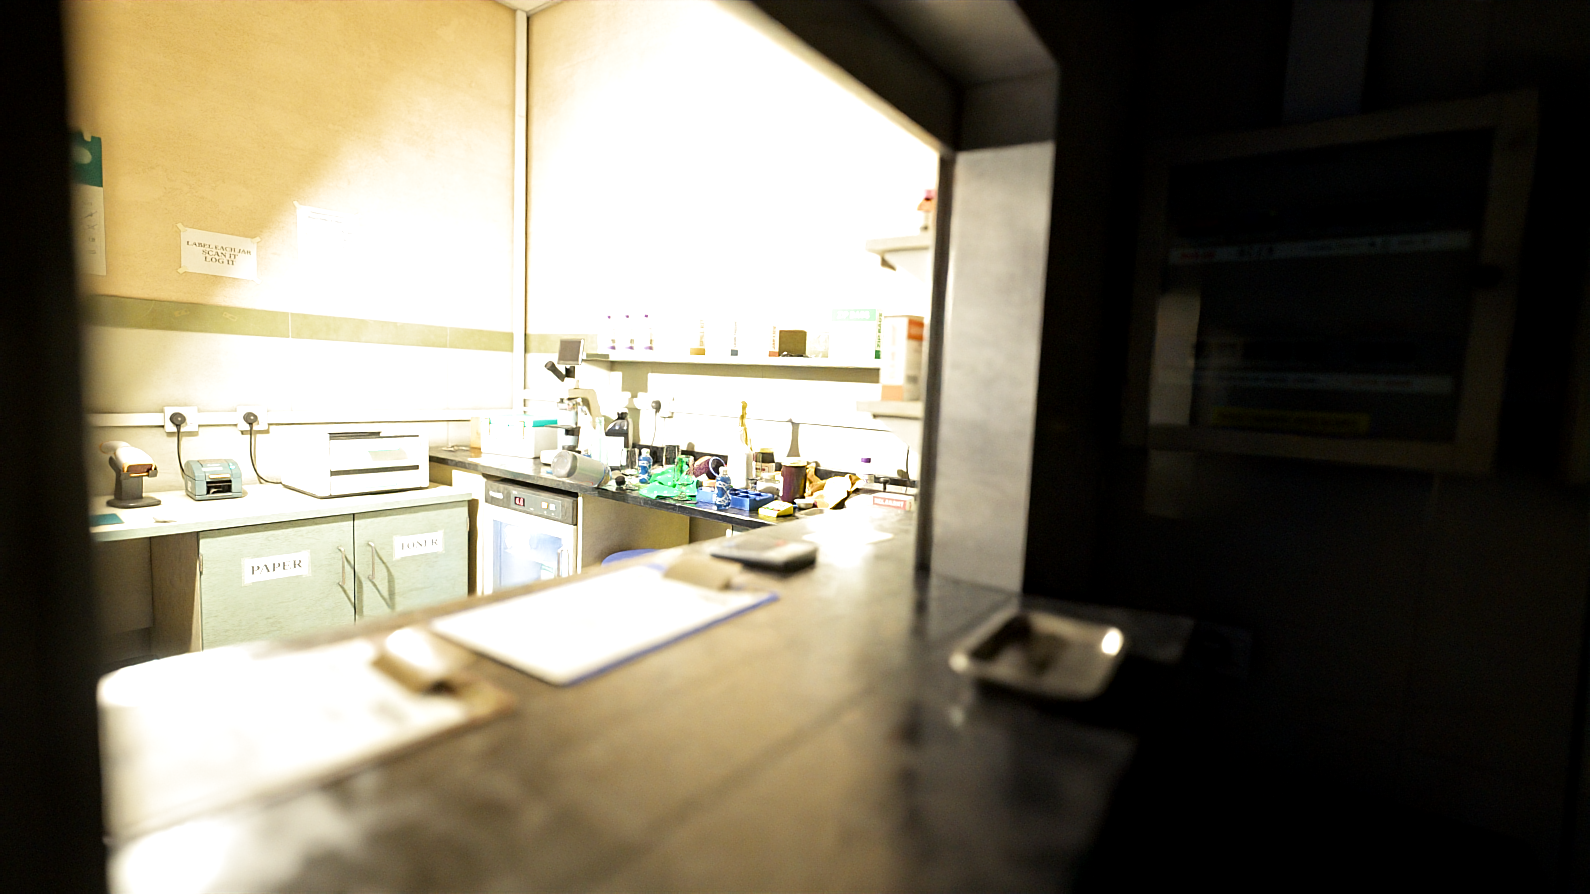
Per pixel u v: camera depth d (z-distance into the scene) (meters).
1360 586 1.091
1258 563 1.169
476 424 3.111
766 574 0.984
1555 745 0.973
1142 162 1.243
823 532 1.275
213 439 2.474
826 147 2.348
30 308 0.198
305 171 2.631
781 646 0.718
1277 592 1.156
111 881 0.216
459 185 3.103
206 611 2.015
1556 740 0.972
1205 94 1.182
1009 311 0.931
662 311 2.852
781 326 2.496
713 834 0.418
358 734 0.506
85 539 0.205
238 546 2.062
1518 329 0.975
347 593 2.314
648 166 2.860
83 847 0.210
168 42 2.292
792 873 0.388
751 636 0.745
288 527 2.161
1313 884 0.839
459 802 0.438
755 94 2.515
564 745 0.510
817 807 0.449
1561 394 0.930
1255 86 1.140
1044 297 0.911
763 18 0.625
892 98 0.817
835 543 1.186
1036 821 0.445
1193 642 0.832
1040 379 0.957
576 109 3.115
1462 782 1.032
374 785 0.453
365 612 2.365
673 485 2.183
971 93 0.947
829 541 1.199
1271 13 1.123
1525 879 0.865
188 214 2.371
